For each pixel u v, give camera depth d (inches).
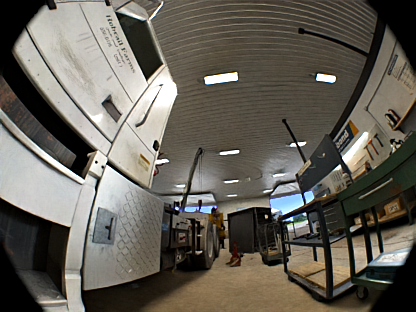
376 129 42.21
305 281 24.99
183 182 480.98
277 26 93.76
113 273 11.87
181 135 268.87
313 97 175.68
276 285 33.94
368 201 12.96
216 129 256.25
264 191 587.20
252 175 442.22
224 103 204.85
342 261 27.45
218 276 58.16
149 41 46.33
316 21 69.50
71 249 7.12
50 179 7.03
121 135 28.99
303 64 130.33
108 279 10.42
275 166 392.40
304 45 105.54
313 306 12.26
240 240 145.91
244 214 162.64
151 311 19.07
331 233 26.04
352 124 68.73
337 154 33.15
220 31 109.32
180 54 134.71
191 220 67.65
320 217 24.79
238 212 176.73
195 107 211.15
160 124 52.32
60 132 16.90
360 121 58.39
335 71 121.17
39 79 6.48
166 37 112.09
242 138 279.41
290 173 446.41
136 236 20.44
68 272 5.35
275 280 39.29
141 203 24.79
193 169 269.64
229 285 43.57
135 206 22.66
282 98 188.41
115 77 25.18
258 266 68.53
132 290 29.24
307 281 24.13
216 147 305.45
